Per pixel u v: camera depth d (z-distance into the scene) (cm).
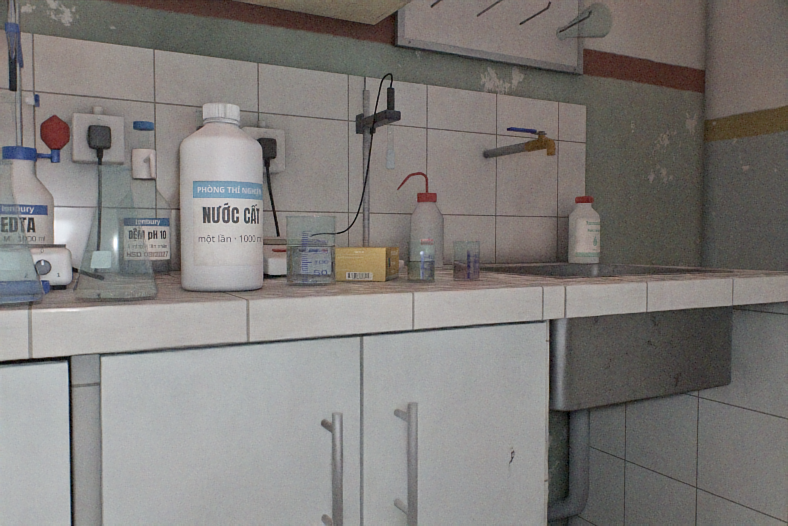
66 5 117.1
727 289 105.7
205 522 68.2
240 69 130.9
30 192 99.6
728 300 105.9
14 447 59.9
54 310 60.0
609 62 180.2
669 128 192.5
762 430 129.1
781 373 125.6
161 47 125.0
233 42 131.4
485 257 160.9
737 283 106.9
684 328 119.2
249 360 69.8
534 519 89.4
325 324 72.7
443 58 154.9
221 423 68.6
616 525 162.9
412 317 78.0
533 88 168.0
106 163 117.3
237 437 69.5
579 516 174.3
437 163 153.5
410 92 149.4
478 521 84.9
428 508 81.2
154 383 65.3
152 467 65.5
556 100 171.7
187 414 67.0
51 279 79.9
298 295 73.8
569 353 106.3
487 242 161.1
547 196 169.6
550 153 138.7
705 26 198.4
